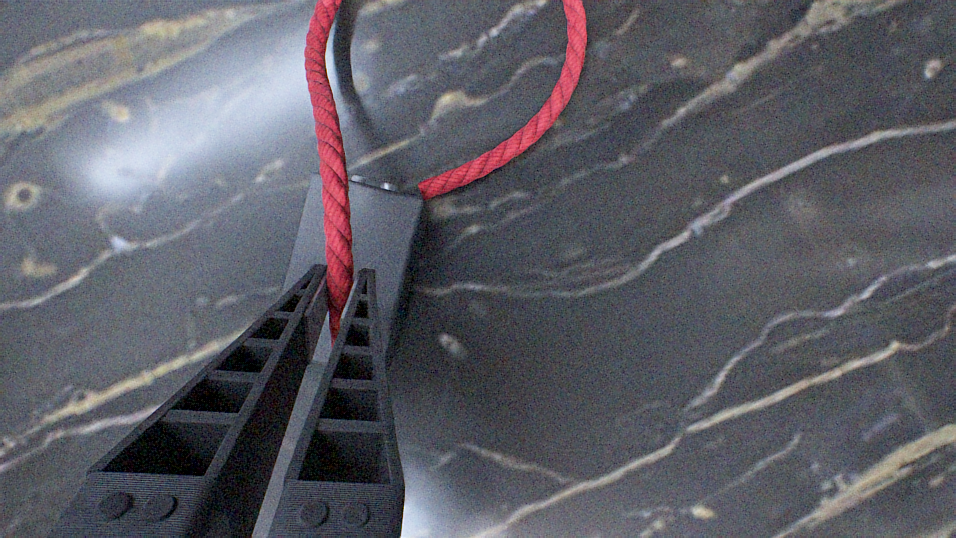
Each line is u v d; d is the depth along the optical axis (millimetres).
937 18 213
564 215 211
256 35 212
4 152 211
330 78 212
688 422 209
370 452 103
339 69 212
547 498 208
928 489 208
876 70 212
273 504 208
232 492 93
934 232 211
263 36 212
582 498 208
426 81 212
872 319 210
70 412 208
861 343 209
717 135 211
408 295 210
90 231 210
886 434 209
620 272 210
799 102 212
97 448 208
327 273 151
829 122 212
